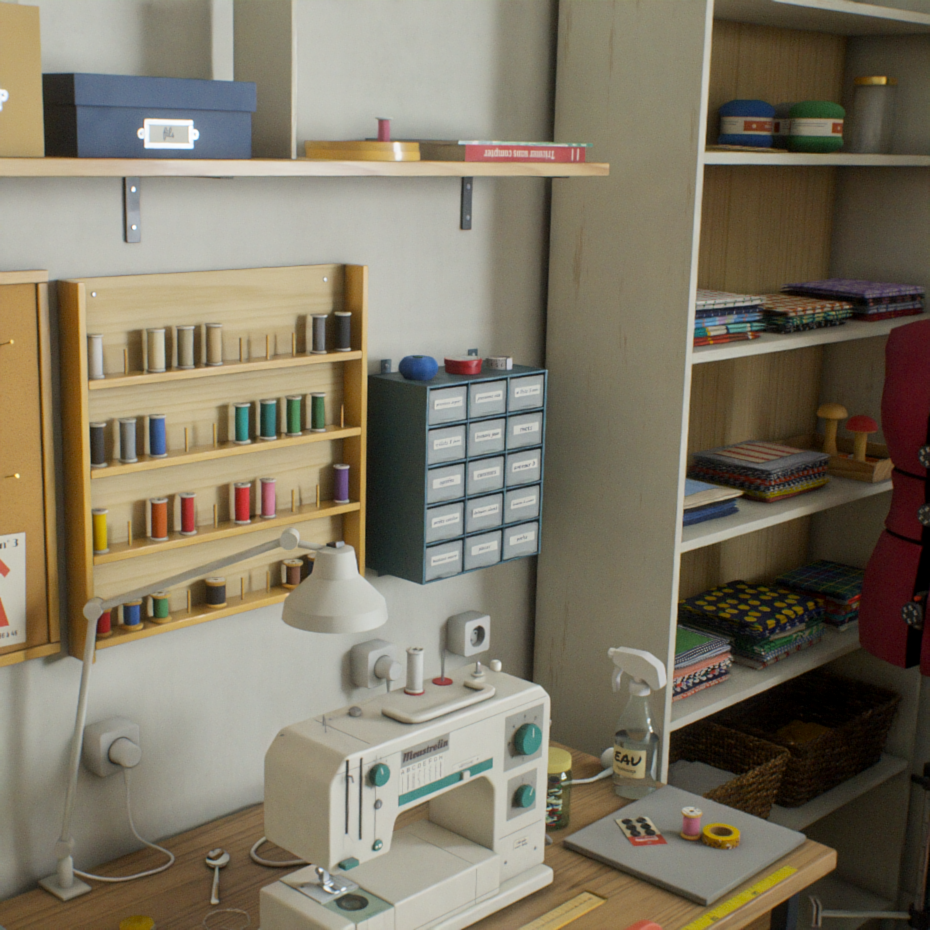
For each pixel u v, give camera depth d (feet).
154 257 6.612
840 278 10.352
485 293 8.202
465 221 7.970
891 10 8.798
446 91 7.731
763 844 7.134
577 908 6.554
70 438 6.367
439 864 6.342
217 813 7.428
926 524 8.686
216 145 5.890
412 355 7.620
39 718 6.583
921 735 10.821
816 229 10.397
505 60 8.008
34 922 6.347
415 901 6.090
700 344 8.189
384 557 7.757
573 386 8.435
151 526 6.732
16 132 5.245
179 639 7.072
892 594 8.952
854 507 10.735
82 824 6.846
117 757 6.688
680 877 6.793
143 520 6.775
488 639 8.503
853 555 10.794
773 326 8.828
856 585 10.182
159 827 7.176
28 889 6.692
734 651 9.364
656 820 7.357
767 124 9.077
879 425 10.506
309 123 7.115
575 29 8.079
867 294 9.504
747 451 9.487
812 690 11.195
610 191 8.063
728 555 10.283
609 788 7.806
